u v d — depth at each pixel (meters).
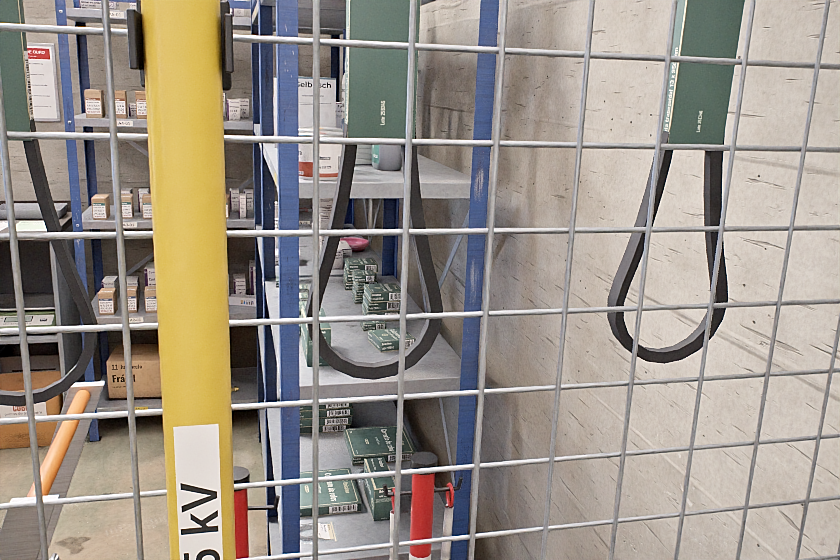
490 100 1.439
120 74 3.340
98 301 3.151
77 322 3.361
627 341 0.562
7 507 0.417
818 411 0.762
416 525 1.342
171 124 0.320
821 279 0.753
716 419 0.925
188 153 0.323
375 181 1.446
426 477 1.316
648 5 1.051
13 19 0.410
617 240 1.153
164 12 0.309
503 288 1.649
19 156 3.331
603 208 1.194
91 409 1.454
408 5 0.457
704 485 0.952
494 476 1.739
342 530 1.727
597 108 1.205
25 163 3.343
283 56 1.334
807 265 0.771
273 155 1.845
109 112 0.376
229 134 3.509
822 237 0.751
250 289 3.494
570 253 0.452
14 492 2.851
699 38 0.506
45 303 3.209
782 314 0.808
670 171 1.009
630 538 1.137
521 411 1.562
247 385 3.527
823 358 0.753
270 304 2.026
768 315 0.830
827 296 0.746
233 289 3.619
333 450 2.095
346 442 2.120
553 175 1.377
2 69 0.415
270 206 2.234
